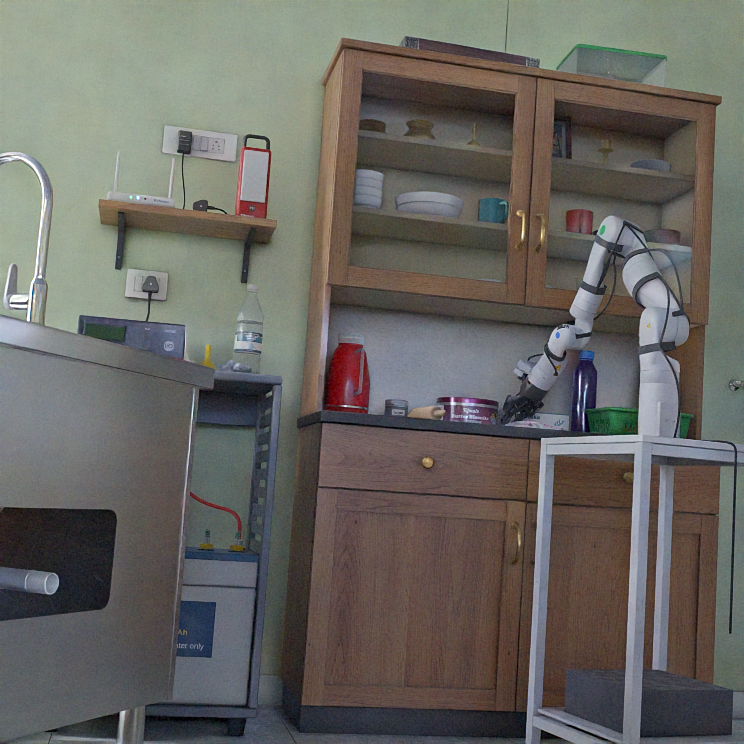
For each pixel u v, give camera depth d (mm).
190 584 2806
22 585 2033
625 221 2949
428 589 2947
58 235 3232
